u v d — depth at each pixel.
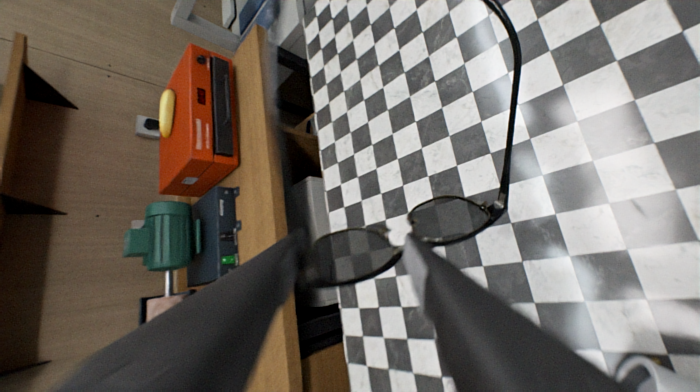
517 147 0.372
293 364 0.665
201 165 0.846
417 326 0.451
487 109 0.403
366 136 0.561
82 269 0.934
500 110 0.391
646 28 0.297
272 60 0.110
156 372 0.062
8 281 0.819
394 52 0.529
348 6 0.632
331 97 0.647
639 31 0.301
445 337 0.096
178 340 0.073
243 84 0.945
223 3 1.274
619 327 0.293
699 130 0.266
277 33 0.111
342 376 0.782
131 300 0.997
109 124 1.109
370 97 0.562
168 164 0.949
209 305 0.088
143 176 1.137
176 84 0.963
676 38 0.282
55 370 0.831
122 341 0.072
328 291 0.923
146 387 0.060
